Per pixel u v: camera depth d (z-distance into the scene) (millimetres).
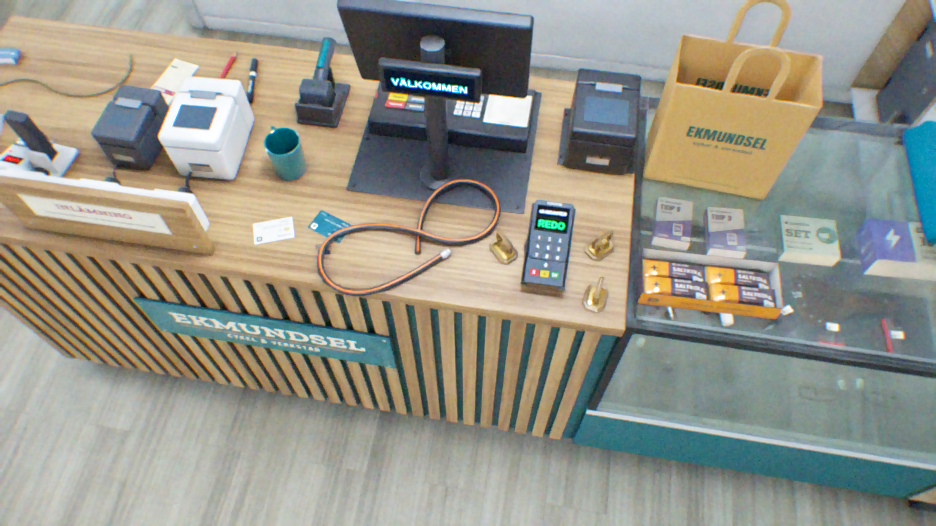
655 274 1470
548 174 1625
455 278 1492
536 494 2172
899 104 2614
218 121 1531
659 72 2973
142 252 1531
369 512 2151
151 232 1482
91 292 1779
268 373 2132
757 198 1578
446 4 2875
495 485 2187
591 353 1580
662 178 1599
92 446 2260
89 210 1444
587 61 2989
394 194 1596
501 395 1914
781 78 1289
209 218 1574
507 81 1405
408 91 1335
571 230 1442
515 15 1236
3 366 2399
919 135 1616
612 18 2795
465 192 1597
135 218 1440
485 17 1238
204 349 2033
